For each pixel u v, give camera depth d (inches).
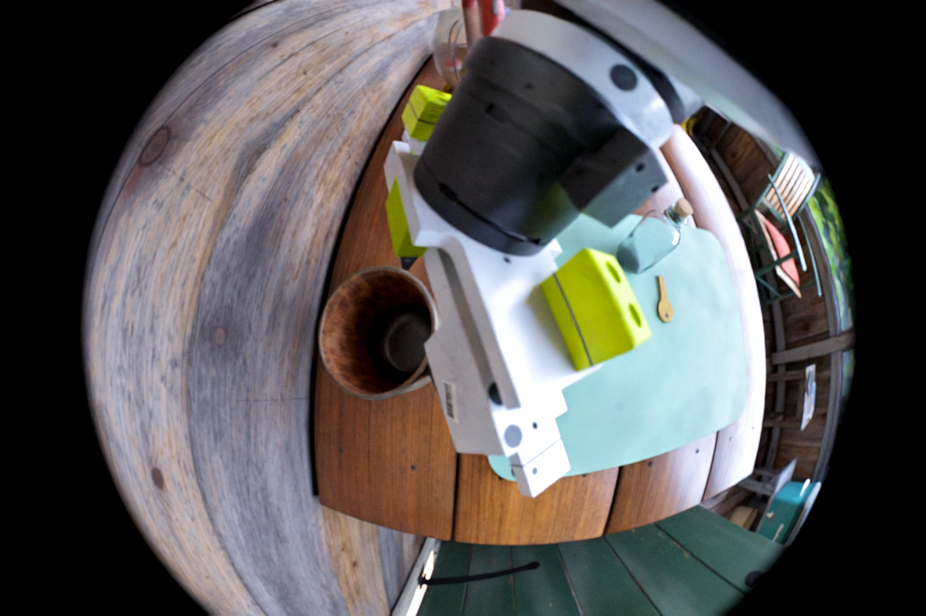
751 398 6.26
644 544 14.17
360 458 7.84
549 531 6.63
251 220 5.26
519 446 2.24
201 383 3.73
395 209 2.92
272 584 2.98
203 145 2.15
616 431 7.14
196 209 2.87
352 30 4.63
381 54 8.45
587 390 7.57
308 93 5.12
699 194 8.90
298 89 4.51
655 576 8.57
